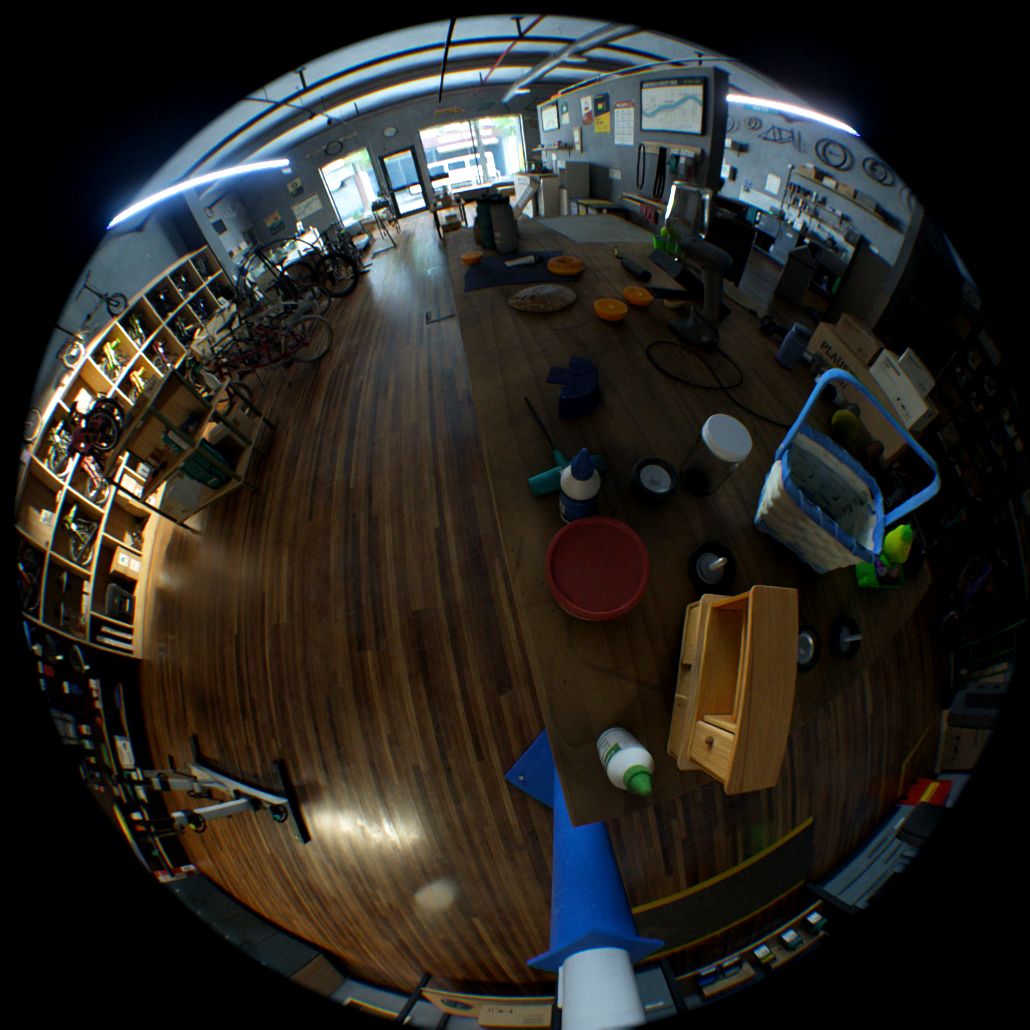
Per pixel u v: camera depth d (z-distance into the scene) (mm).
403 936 457
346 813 834
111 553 1080
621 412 434
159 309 1183
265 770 891
